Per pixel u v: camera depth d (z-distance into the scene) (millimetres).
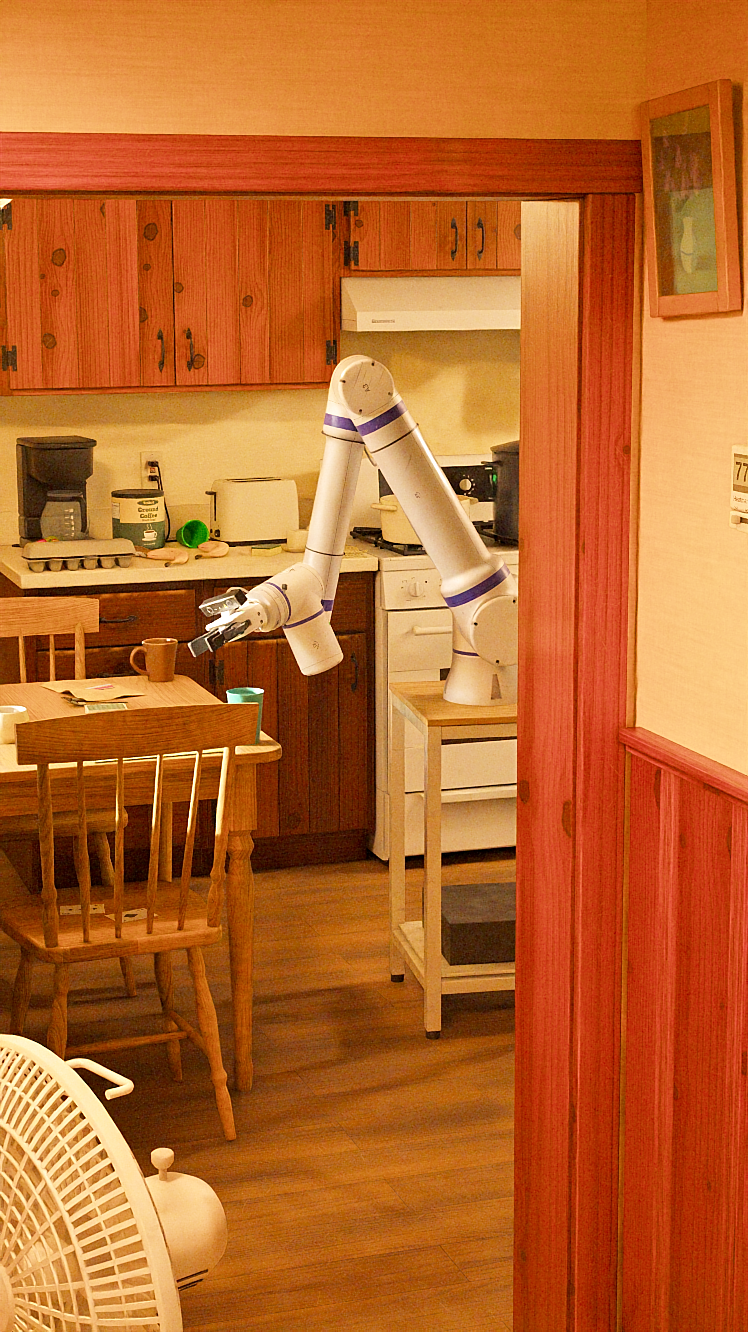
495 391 6961
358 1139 4465
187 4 2471
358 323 6320
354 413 4757
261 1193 4212
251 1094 4706
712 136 2441
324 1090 4727
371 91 2555
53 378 6188
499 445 6480
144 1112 4611
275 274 6338
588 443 2698
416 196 2594
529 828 2935
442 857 6544
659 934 2735
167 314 6259
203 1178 4281
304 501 6802
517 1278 3083
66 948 4248
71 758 4126
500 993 5340
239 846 4609
